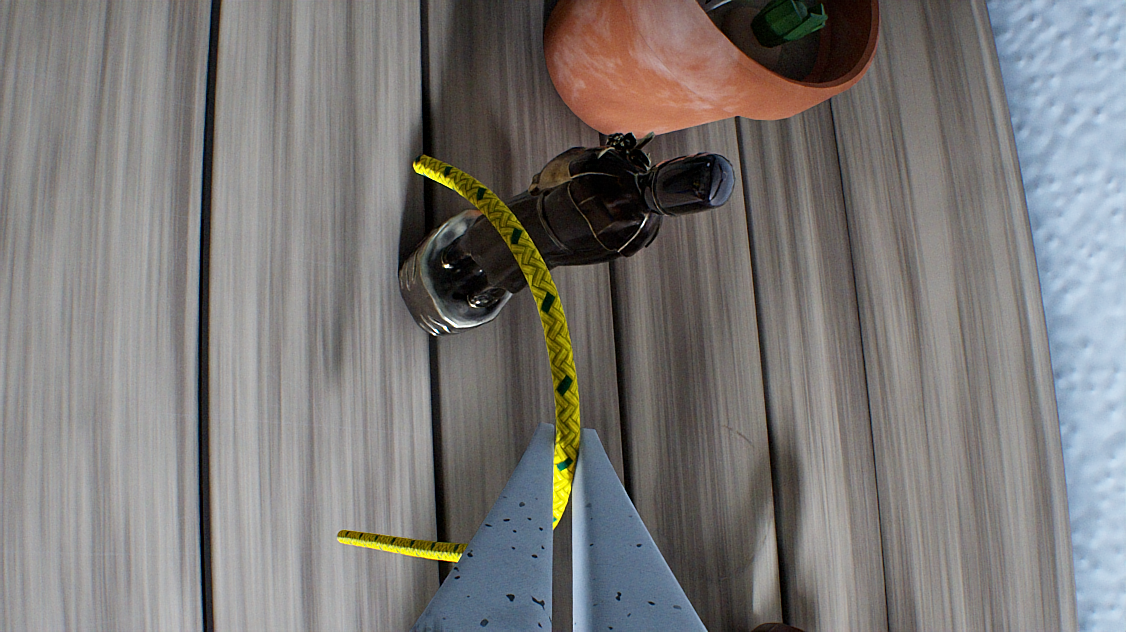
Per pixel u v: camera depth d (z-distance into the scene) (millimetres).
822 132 610
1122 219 459
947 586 519
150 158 372
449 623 140
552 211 323
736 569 501
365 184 425
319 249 407
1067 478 482
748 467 519
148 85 377
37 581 320
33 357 334
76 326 345
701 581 486
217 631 353
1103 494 462
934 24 540
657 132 489
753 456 522
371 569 392
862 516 562
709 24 365
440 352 430
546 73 493
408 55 450
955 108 527
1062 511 464
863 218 590
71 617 324
